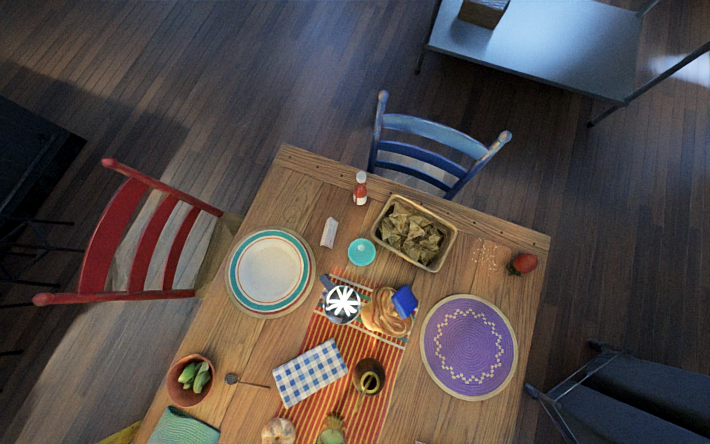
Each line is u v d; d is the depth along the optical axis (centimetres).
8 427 128.9
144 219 155.5
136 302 143.5
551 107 173.9
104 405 131.1
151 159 165.4
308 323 70.0
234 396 65.7
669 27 190.6
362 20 193.5
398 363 67.3
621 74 150.2
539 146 166.6
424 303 71.2
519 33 158.1
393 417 64.4
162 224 84.8
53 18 195.2
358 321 69.9
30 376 134.5
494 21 153.6
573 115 172.3
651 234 151.9
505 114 172.7
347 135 169.2
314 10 196.1
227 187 160.4
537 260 67.6
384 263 74.0
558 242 151.0
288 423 62.7
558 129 169.7
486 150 72.9
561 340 137.8
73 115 173.9
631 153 165.1
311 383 64.5
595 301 142.7
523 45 155.8
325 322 69.8
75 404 131.2
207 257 105.1
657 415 95.4
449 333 68.7
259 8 196.9
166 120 172.6
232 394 65.8
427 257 70.9
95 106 175.6
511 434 63.4
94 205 157.8
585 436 101.6
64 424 129.1
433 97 176.3
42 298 56.4
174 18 194.7
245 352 68.3
